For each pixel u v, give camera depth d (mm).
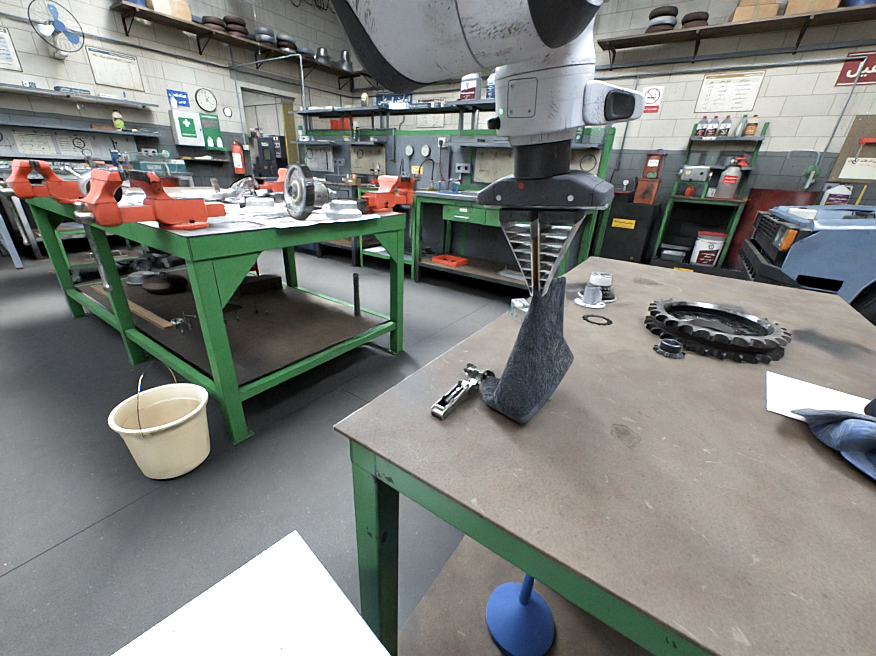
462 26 235
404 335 2544
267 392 1843
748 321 729
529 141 336
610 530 318
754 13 3675
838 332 785
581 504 342
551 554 296
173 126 4976
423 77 288
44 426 1541
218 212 1349
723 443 432
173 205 1215
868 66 3622
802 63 3861
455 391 470
